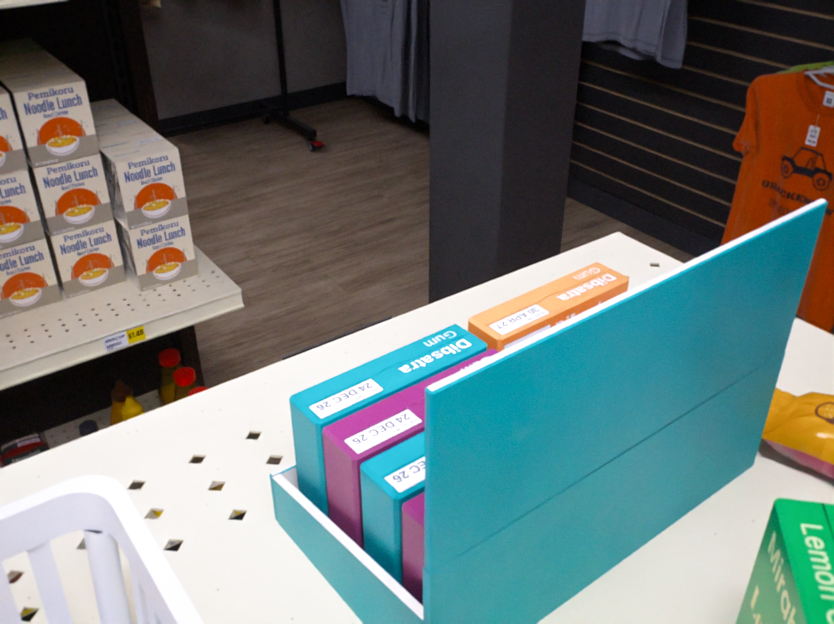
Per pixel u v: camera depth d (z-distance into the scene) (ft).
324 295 8.646
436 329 1.373
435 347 0.981
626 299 0.720
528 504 0.765
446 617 0.760
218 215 10.294
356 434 0.848
